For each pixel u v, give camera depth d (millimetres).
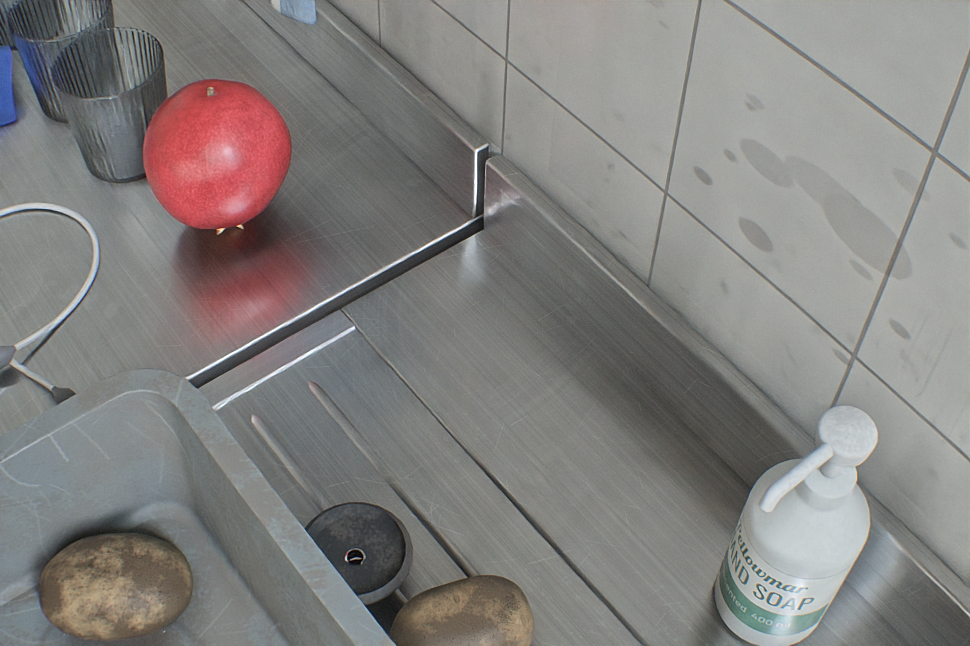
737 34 593
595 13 681
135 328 828
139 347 818
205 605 694
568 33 713
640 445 779
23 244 875
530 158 821
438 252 897
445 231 892
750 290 689
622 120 712
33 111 969
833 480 596
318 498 749
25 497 661
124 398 669
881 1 505
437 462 771
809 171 599
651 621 701
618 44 679
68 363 808
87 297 845
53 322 822
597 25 686
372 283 869
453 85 859
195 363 811
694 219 701
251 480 634
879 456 661
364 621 585
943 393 592
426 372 812
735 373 730
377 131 958
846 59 540
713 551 732
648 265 765
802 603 640
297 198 910
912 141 531
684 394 772
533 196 819
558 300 854
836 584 634
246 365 811
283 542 611
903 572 664
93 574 649
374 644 578
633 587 715
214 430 653
